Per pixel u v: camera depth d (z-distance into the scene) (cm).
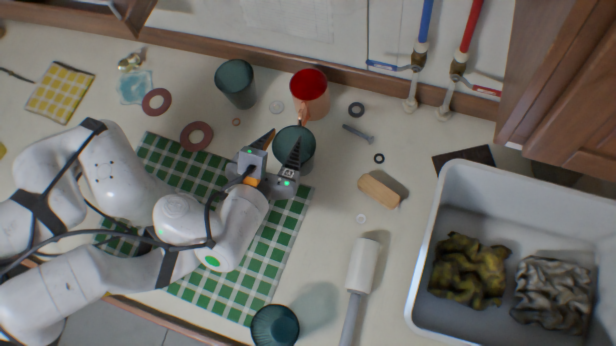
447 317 85.8
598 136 43.2
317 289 90.7
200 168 102.5
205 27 103.8
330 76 104.6
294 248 94.2
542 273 83.4
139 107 110.5
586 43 33.7
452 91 95.5
